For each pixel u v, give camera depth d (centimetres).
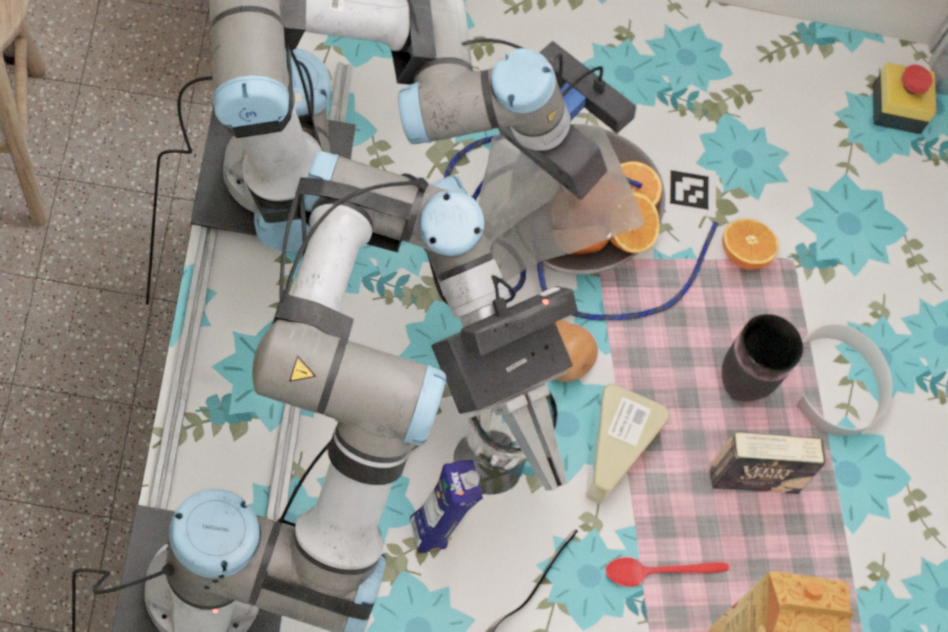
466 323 192.3
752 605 191.6
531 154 202.9
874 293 226.0
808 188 232.3
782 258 227.7
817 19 243.5
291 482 212.4
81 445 299.4
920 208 231.8
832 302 225.2
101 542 292.4
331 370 171.5
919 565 210.4
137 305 310.7
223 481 212.2
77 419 301.4
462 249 180.5
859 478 215.0
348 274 180.0
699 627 206.2
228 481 212.2
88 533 292.9
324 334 174.2
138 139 324.8
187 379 215.3
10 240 315.2
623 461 209.9
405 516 211.1
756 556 210.1
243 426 215.2
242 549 184.1
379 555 183.4
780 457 205.9
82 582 289.4
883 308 225.1
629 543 210.5
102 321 309.2
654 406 212.9
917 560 210.7
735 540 210.9
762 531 211.5
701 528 211.4
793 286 225.8
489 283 190.4
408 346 220.4
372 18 191.4
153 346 307.5
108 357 306.4
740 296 224.9
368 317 221.9
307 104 203.5
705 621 206.5
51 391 303.5
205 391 217.0
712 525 211.6
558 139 194.5
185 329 218.1
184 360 216.7
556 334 192.9
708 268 226.4
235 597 187.4
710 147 234.4
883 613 207.7
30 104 327.2
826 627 184.4
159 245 315.8
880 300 225.6
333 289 177.7
